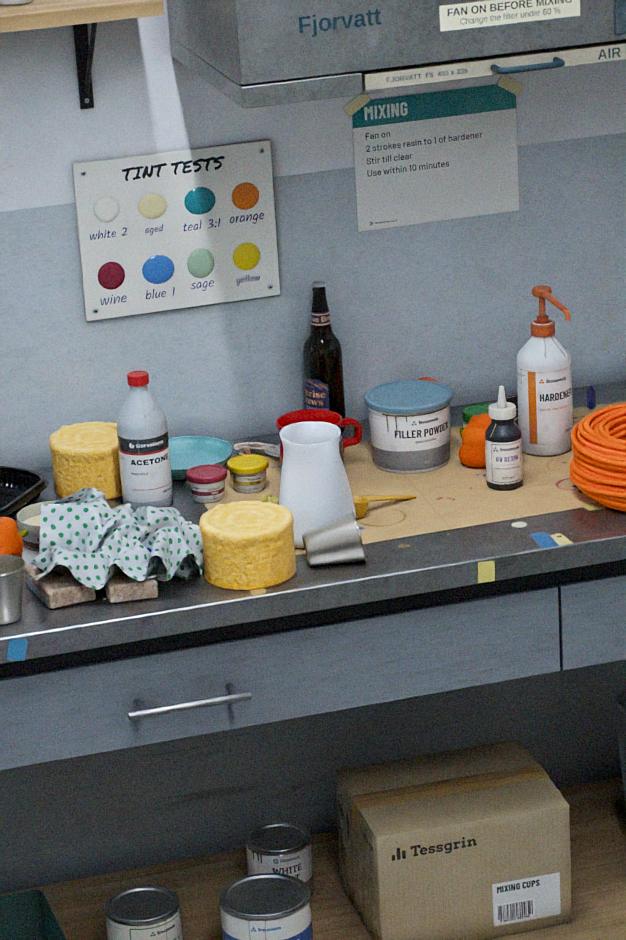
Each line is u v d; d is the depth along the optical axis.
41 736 3.664
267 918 3.961
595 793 4.544
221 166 4.083
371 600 3.690
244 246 4.131
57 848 4.375
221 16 3.688
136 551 3.647
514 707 4.529
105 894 4.318
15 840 4.350
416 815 4.076
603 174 4.270
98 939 4.187
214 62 3.765
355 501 3.904
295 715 3.761
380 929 4.074
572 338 4.345
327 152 4.132
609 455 3.816
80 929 4.219
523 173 4.232
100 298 4.095
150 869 4.386
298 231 4.158
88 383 4.141
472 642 3.802
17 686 3.631
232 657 3.706
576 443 3.867
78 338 4.114
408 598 3.758
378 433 4.041
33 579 3.683
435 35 3.697
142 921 3.992
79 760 4.337
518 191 4.238
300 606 3.663
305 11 3.636
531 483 3.976
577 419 4.225
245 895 4.027
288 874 4.220
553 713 4.554
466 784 4.160
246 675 3.720
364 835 4.091
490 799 4.110
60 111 3.997
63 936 4.002
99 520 3.707
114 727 3.690
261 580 3.657
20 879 4.374
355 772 4.221
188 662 3.690
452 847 4.054
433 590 3.712
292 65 3.654
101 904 4.288
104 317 4.106
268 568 3.655
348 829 4.193
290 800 4.467
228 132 4.079
